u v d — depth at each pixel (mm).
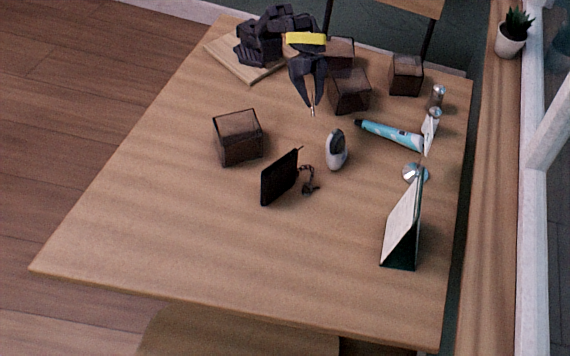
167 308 1116
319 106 1261
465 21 2214
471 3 2152
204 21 2312
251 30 1261
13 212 1569
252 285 935
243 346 1106
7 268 1464
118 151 1040
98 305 1463
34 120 1788
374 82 1368
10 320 1384
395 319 963
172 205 995
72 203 1634
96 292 1484
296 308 929
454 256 1480
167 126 1110
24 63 1931
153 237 945
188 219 985
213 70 1248
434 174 1216
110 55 2063
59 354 1363
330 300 954
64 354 1366
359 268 1011
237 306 904
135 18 2231
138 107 1936
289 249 999
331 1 1740
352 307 957
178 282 905
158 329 1085
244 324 1136
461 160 1267
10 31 2011
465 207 1519
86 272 876
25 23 2056
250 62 1264
